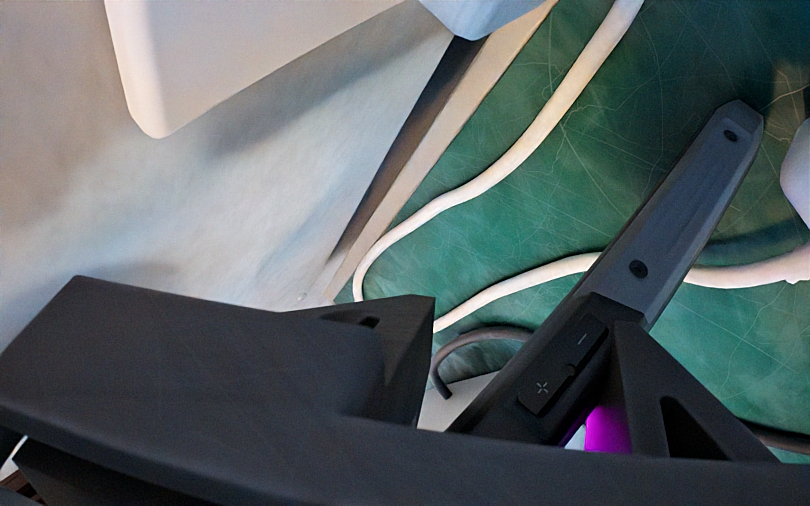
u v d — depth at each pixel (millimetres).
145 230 121
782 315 155
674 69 137
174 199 121
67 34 57
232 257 199
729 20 116
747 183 140
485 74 191
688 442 67
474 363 353
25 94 59
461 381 378
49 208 83
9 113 59
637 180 171
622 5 126
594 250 207
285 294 379
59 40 57
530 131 184
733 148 109
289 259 286
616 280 89
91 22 59
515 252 246
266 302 345
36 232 85
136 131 87
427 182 263
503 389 79
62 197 84
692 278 159
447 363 386
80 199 89
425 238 298
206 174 123
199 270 180
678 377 73
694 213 98
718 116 116
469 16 59
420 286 339
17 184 71
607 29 135
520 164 208
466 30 61
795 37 105
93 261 112
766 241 145
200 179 123
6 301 93
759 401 183
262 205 175
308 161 174
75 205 89
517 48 173
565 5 149
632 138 162
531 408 76
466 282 295
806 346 153
